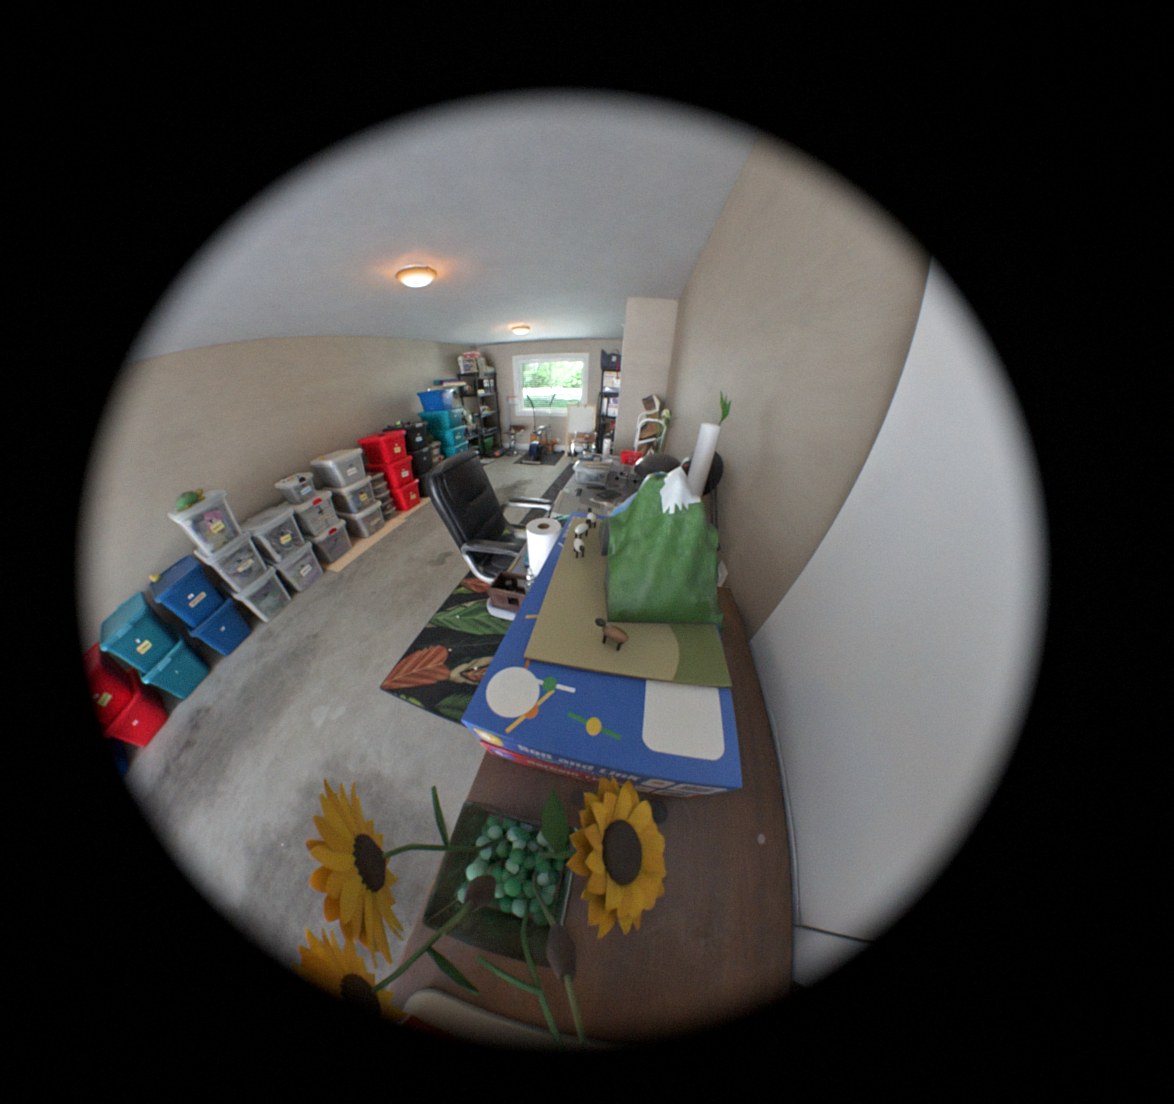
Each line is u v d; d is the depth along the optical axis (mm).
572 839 99
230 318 783
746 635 501
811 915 109
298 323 1363
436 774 1016
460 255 1071
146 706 657
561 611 315
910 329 120
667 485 274
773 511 462
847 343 223
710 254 798
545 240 989
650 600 285
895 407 161
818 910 107
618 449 2929
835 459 286
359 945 389
